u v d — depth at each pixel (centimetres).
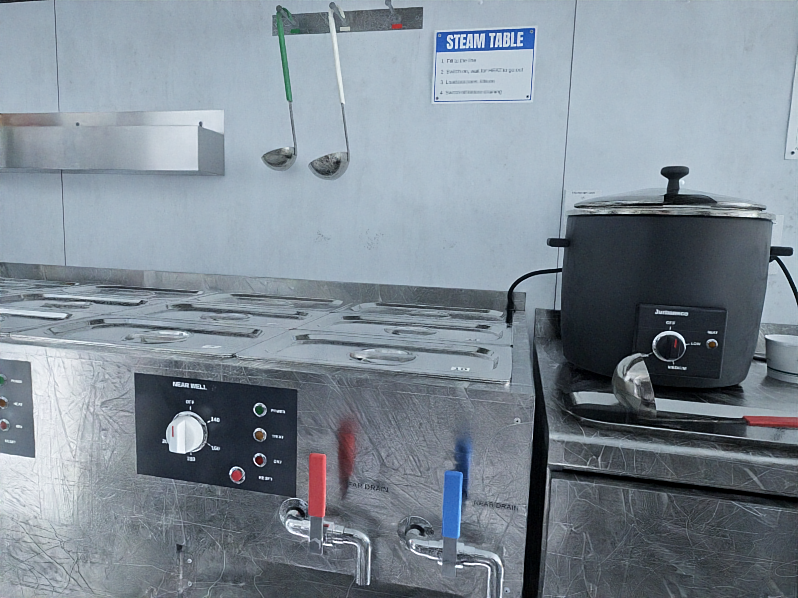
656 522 57.6
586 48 103.8
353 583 66.3
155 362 62.4
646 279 71.3
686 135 101.7
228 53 119.8
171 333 78.0
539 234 109.6
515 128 108.3
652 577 58.3
